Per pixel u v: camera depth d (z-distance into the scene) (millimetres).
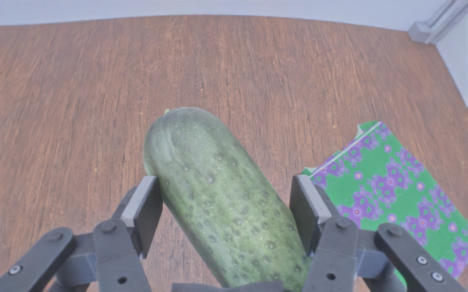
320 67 508
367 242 84
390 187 400
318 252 68
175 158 116
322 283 58
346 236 81
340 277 60
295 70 499
